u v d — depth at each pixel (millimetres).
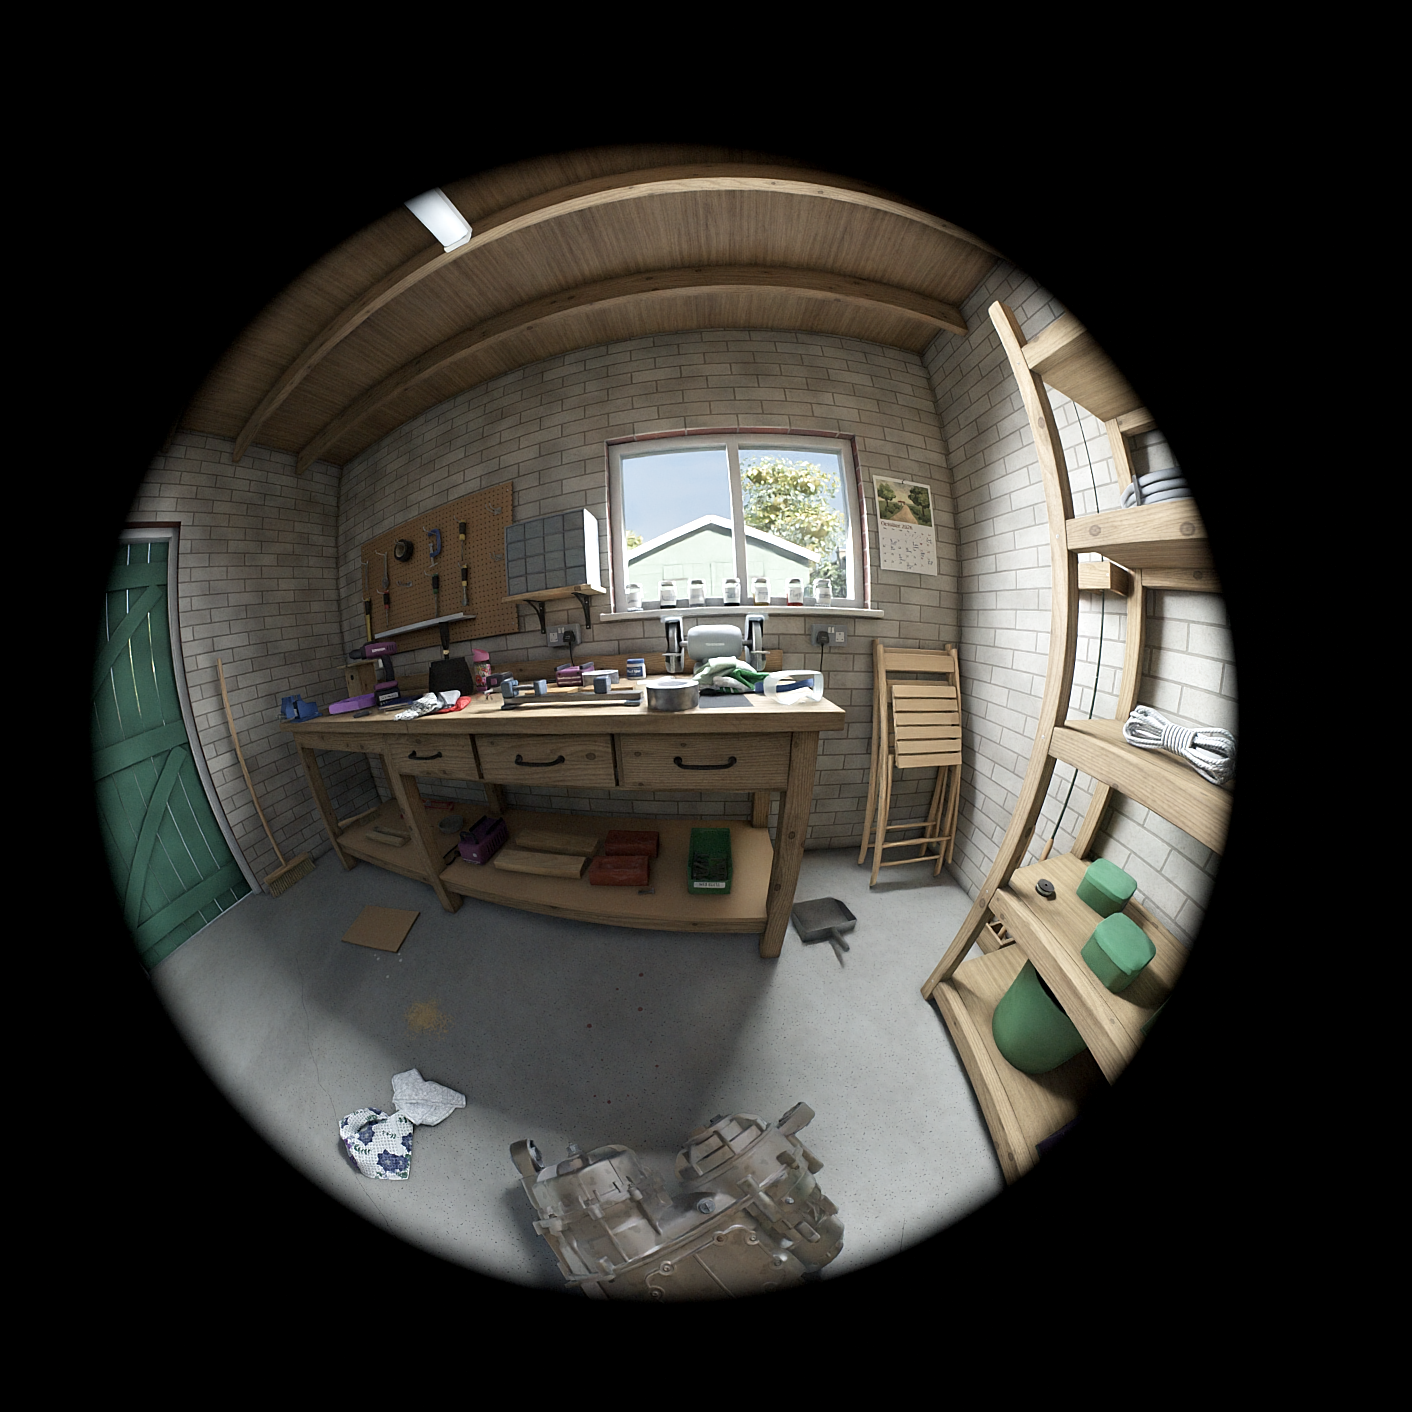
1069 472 354
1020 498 591
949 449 853
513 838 1368
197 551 478
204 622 612
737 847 1266
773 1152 270
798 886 1268
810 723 660
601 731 729
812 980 825
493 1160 300
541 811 1648
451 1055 557
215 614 668
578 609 1329
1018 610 742
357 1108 285
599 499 1185
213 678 702
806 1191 187
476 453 1162
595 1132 422
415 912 1082
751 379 937
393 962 822
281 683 1132
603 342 933
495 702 955
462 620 1389
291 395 481
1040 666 672
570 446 1123
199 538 466
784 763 729
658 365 961
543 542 1111
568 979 894
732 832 1371
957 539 994
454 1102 418
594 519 1170
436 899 1194
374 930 929
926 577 1076
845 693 1273
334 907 989
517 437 1125
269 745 1055
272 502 832
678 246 425
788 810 776
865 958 854
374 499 1272
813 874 1325
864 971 806
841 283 458
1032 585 652
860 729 1304
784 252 401
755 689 797
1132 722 233
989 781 940
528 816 1559
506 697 839
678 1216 170
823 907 1124
